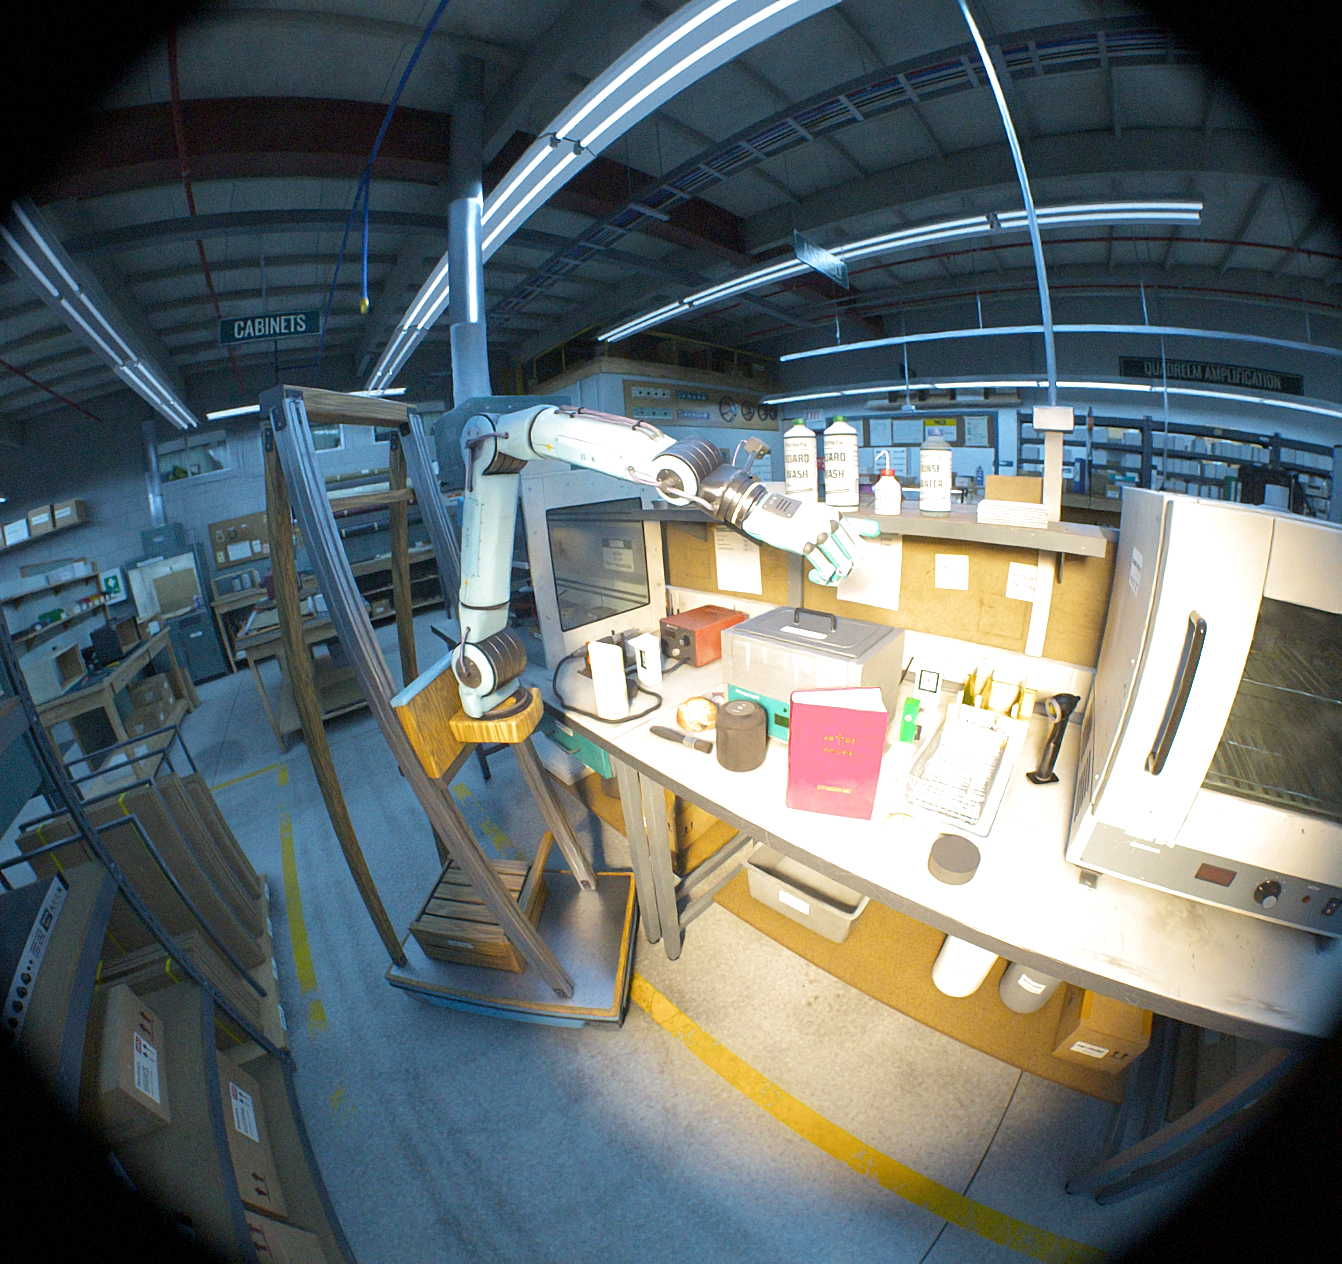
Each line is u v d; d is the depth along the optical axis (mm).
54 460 2386
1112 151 1135
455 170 1310
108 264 1141
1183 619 327
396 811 2084
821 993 1132
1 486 1850
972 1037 751
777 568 1533
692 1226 522
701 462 540
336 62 858
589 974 1120
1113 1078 484
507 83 1333
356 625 720
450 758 844
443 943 1099
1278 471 1540
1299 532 202
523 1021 1050
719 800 820
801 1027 1033
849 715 676
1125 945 356
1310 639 343
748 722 855
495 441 684
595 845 1879
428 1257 371
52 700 1314
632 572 1858
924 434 3713
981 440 3348
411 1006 1091
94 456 2802
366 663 734
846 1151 656
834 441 1035
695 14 668
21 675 365
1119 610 596
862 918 1201
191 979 606
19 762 621
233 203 1458
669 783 906
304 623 2566
